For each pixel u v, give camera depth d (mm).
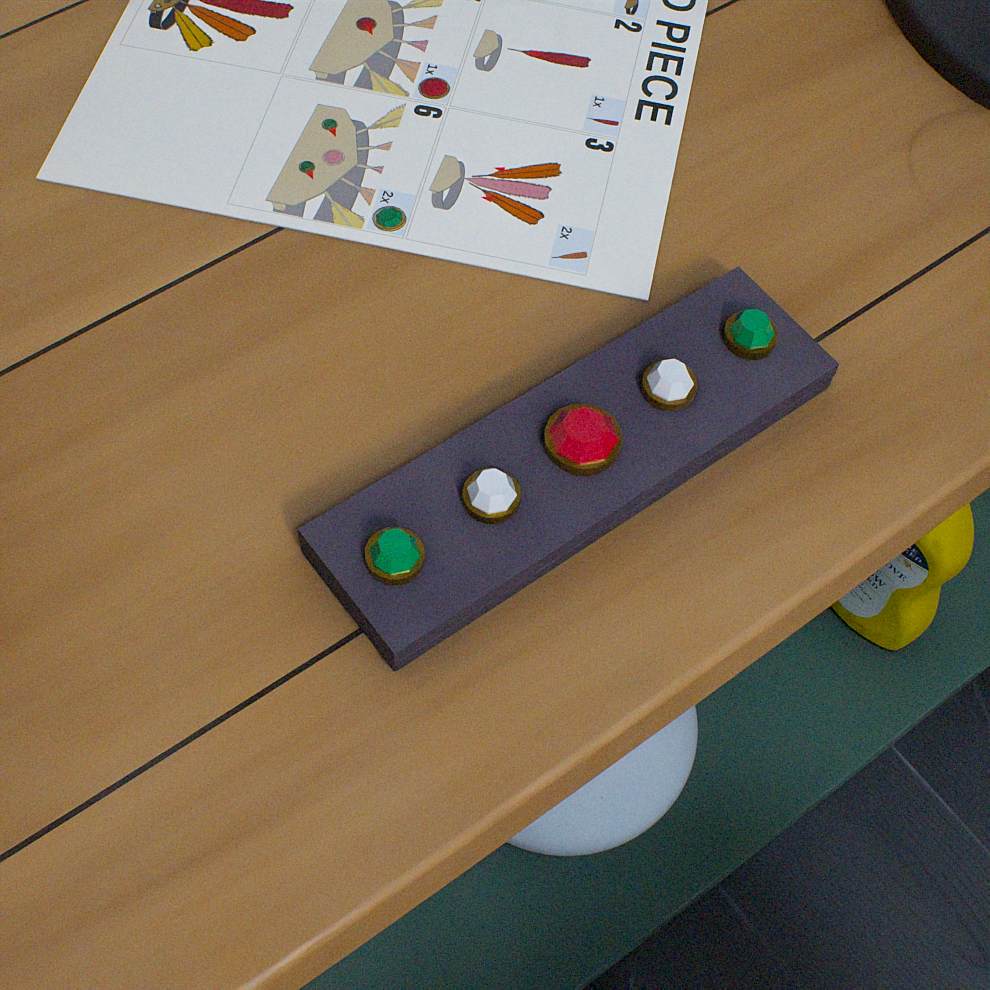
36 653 392
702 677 404
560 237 477
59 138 487
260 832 370
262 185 481
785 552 421
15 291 454
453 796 378
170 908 359
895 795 1193
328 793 377
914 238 487
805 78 524
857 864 1161
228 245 468
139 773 376
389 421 437
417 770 381
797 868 1157
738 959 1117
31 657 391
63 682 388
